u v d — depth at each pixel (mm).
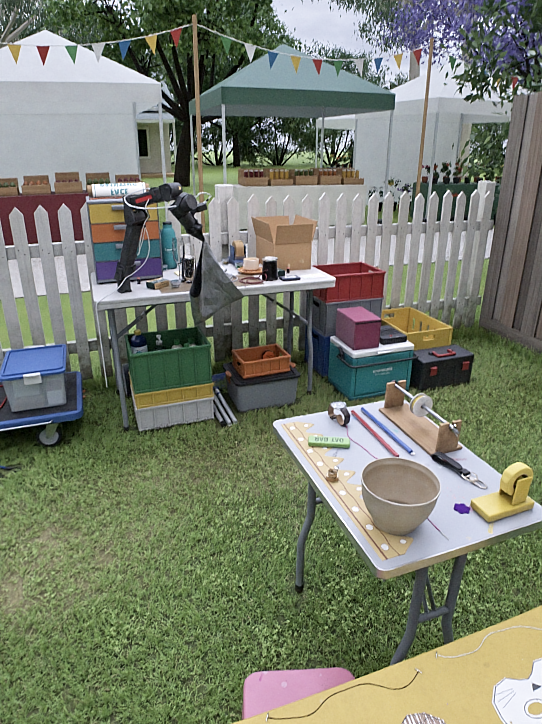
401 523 973
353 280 2981
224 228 3022
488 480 1188
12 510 1995
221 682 1338
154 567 1715
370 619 1541
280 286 2483
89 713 1246
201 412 2640
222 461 2332
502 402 2871
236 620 1531
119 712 1267
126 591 1636
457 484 1175
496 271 3692
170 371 2493
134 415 2724
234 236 3004
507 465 2278
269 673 1071
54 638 1448
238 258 2850
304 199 3066
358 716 796
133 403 2778
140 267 2287
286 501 2050
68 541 1844
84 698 1274
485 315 3863
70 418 2367
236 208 2944
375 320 2753
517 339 3587
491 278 3750
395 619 1534
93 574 1698
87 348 2950
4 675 1347
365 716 796
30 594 1613
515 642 916
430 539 1008
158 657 1418
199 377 2560
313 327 3186
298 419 1457
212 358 3423
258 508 2029
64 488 2134
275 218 2937
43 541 1841
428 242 3491
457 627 1486
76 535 1874
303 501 2048
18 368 2365
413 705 811
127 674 1353
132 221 2115
